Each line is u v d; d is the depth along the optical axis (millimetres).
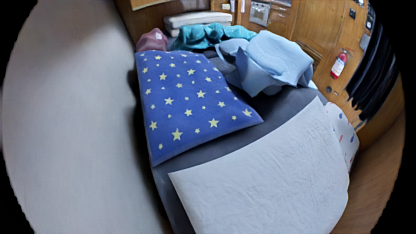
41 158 68
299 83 450
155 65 360
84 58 268
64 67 167
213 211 158
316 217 116
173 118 300
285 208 137
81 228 77
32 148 51
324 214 112
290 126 245
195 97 343
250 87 325
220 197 170
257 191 157
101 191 191
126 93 610
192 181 201
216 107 335
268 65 334
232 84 468
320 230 90
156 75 353
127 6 753
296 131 228
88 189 156
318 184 157
